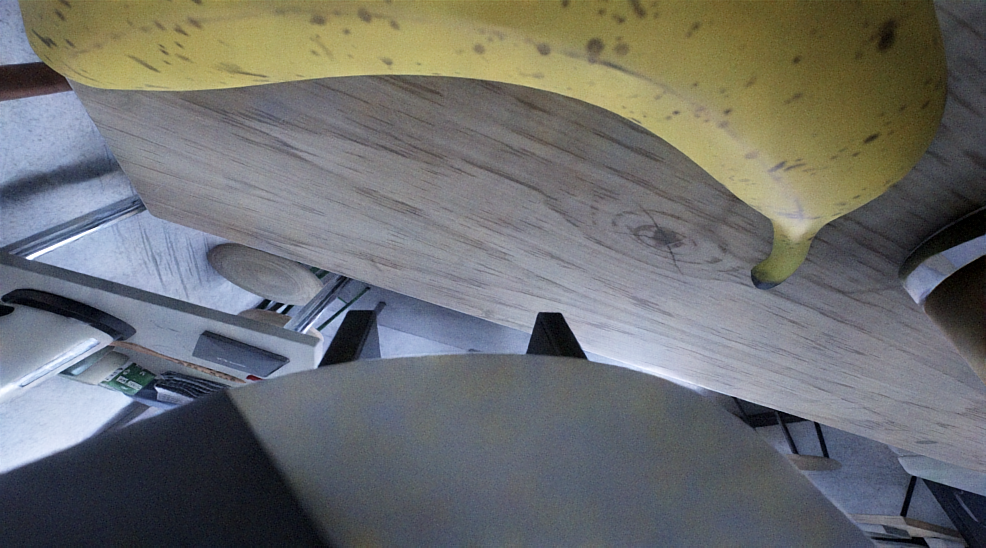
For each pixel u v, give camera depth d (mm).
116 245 808
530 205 100
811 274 105
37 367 531
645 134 78
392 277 145
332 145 94
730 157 54
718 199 89
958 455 211
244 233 135
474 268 130
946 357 129
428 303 1679
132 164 113
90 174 674
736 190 64
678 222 97
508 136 83
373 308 1819
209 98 88
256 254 832
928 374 141
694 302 126
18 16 481
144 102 92
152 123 97
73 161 636
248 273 918
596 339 162
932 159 72
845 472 1679
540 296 139
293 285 934
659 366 175
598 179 89
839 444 1755
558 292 135
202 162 107
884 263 97
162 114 94
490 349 2020
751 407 2121
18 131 545
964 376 138
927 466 312
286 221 125
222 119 92
